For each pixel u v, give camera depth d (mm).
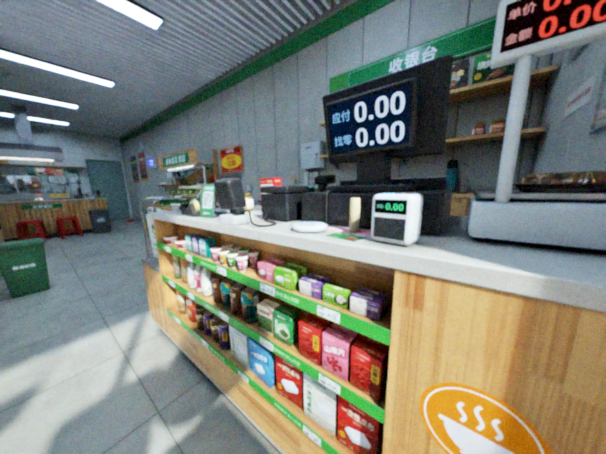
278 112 2867
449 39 1668
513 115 384
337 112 634
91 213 5033
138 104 4540
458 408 372
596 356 266
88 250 3705
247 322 796
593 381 270
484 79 1469
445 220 607
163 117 5019
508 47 371
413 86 505
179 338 1226
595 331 263
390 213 424
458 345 358
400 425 447
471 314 340
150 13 2176
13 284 2059
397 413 447
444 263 347
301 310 735
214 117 3782
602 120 748
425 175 1928
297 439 677
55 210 4794
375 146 608
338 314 497
